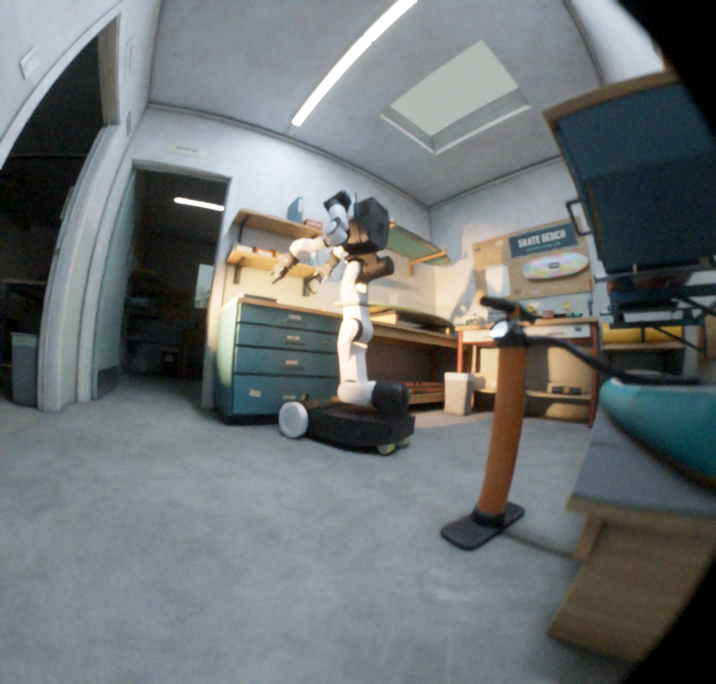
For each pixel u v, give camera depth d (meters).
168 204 3.881
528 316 0.593
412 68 1.370
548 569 0.293
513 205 2.344
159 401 2.171
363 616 0.309
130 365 4.748
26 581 0.199
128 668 0.144
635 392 0.289
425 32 0.982
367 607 0.331
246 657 0.218
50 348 1.220
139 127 1.778
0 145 0.353
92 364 1.796
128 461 0.867
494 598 0.280
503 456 0.528
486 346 2.755
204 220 4.524
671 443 0.118
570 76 0.715
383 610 0.319
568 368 1.832
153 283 3.798
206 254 5.537
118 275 2.239
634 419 0.255
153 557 0.409
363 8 0.893
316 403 1.574
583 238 1.617
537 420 1.822
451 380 2.382
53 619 0.162
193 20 0.972
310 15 1.007
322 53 1.372
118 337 2.601
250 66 1.520
